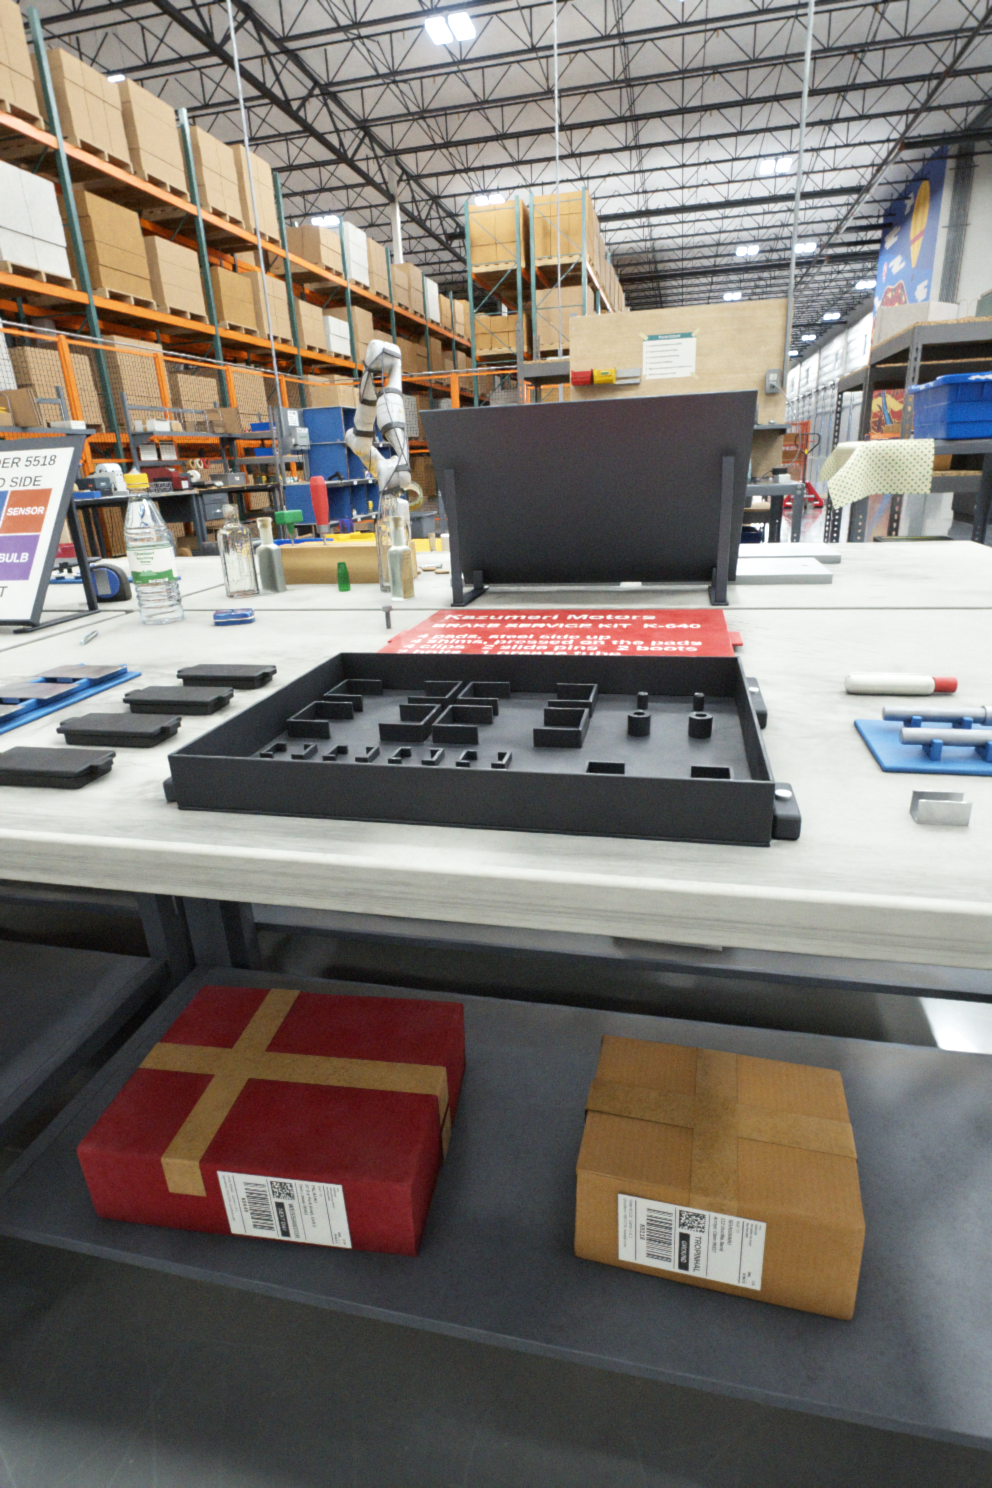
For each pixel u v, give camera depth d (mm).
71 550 3713
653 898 400
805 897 382
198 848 461
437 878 427
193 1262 895
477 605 1180
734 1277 820
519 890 417
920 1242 877
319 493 1434
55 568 1912
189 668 820
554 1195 956
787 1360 770
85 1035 1271
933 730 524
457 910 431
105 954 1485
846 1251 770
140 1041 1251
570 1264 873
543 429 1050
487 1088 1125
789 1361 769
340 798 482
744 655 826
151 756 615
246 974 1406
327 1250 902
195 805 510
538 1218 928
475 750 566
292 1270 881
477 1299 841
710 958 1388
